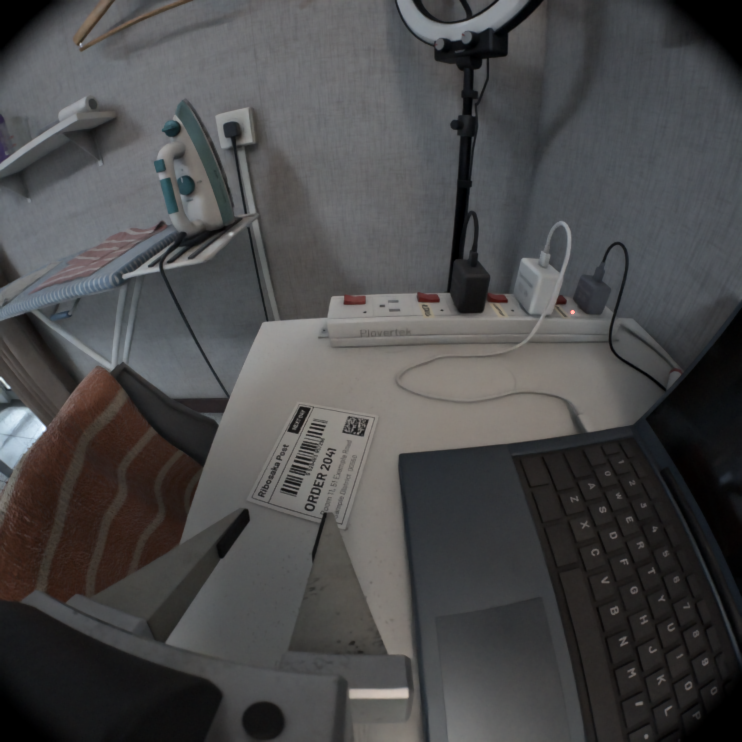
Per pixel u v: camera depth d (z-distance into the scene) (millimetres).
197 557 91
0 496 122
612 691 79
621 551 136
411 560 152
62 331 641
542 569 137
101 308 883
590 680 87
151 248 482
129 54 379
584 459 190
